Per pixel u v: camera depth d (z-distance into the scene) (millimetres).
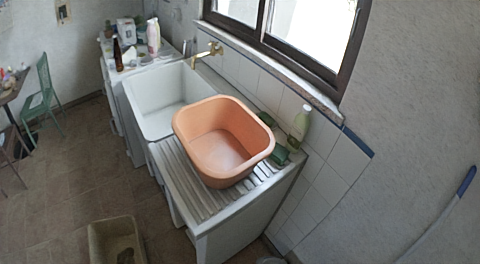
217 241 743
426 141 317
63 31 1729
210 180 618
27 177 1417
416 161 356
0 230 905
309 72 709
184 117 754
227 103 821
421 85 307
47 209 1254
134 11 2162
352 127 567
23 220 1092
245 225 848
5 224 975
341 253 697
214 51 1071
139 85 1216
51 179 1480
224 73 1157
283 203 1016
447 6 152
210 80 1150
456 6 122
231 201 641
